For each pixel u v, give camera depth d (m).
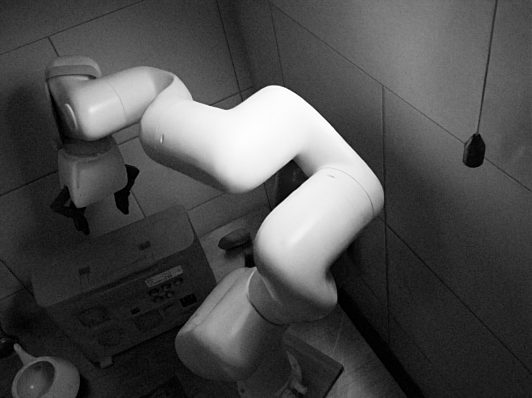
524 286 0.517
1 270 1.090
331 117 0.772
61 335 1.162
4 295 1.133
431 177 0.585
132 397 1.026
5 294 1.133
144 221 1.031
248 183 0.519
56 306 0.942
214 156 0.504
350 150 0.549
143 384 1.041
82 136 0.673
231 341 0.615
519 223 0.479
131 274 0.959
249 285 0.653
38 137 0.952
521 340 0.567
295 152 0.557
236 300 0.647
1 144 0.929
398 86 0.562
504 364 0.628
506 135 0.441
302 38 0.741
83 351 1.056
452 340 0.737
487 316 0.613
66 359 1.115
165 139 0.553
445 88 0.488
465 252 0.592
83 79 0.701
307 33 0.718
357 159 0.547
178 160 0.548
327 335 1.040
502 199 0.486
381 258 0.848
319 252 0.494
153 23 0.920
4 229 1.035
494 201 0.498
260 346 0.630
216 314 0.642
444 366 0.811
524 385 0.606
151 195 1.148
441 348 0.789
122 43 0.917
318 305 0.508
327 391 0.951
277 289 0.498
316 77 0.757
